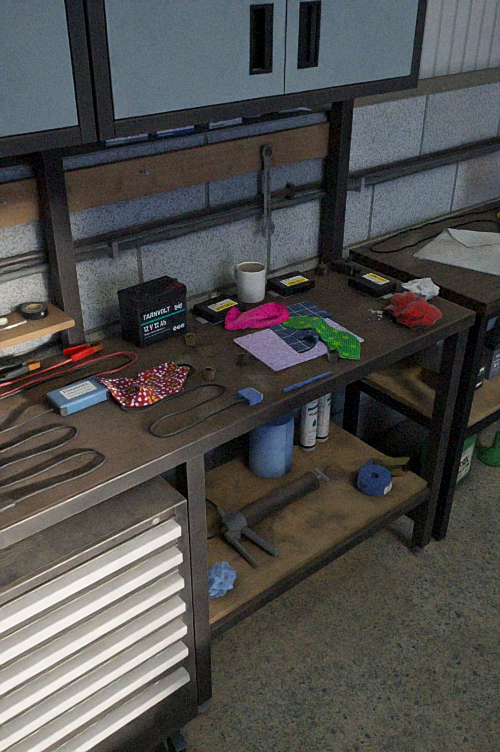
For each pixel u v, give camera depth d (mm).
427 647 2115
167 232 1886
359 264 2250
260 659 2077
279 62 1452
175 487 2341
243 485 2243
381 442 2978
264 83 1450
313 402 2294
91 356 1746
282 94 1504
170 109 1337
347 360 1735
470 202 2757
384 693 1985
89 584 1285
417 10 1643
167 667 1546
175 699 1665
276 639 2137
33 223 1657
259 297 2001
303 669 2049
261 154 1970
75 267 1693
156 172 1788
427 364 2552
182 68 1319
